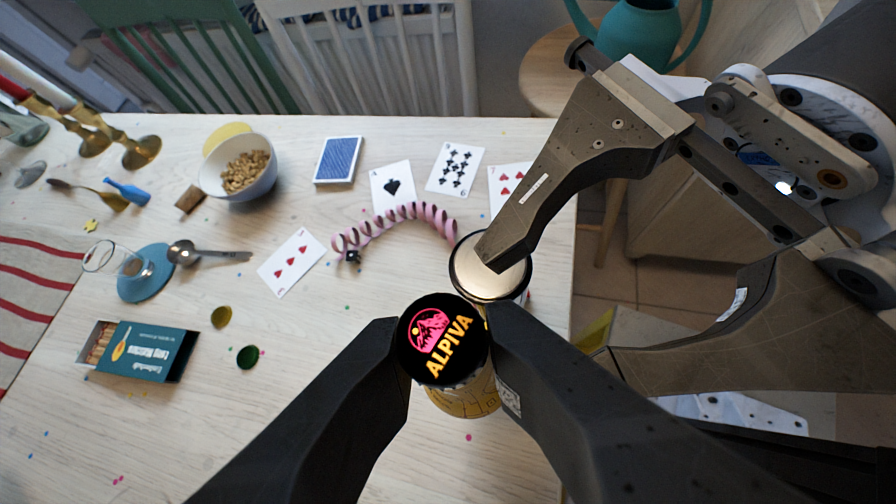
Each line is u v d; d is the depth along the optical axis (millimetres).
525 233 120
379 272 395
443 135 468
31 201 592
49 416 399
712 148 109
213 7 592
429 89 928
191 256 441
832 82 82
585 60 136
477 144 449
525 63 654
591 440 53
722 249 808
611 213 830
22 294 493
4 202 607
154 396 384
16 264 524
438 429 312
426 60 849
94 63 1247
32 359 441
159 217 510
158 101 1251
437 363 81
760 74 90
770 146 95
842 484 237
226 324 406
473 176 426
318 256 421
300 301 400
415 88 644
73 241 519
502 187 411
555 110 589
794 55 94
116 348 397
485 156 438
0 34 1592
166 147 582
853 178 80
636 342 548
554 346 77
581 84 125
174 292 443
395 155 470
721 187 111
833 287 83
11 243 547
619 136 114
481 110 1079
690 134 112
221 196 428
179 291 442
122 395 392
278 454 61
